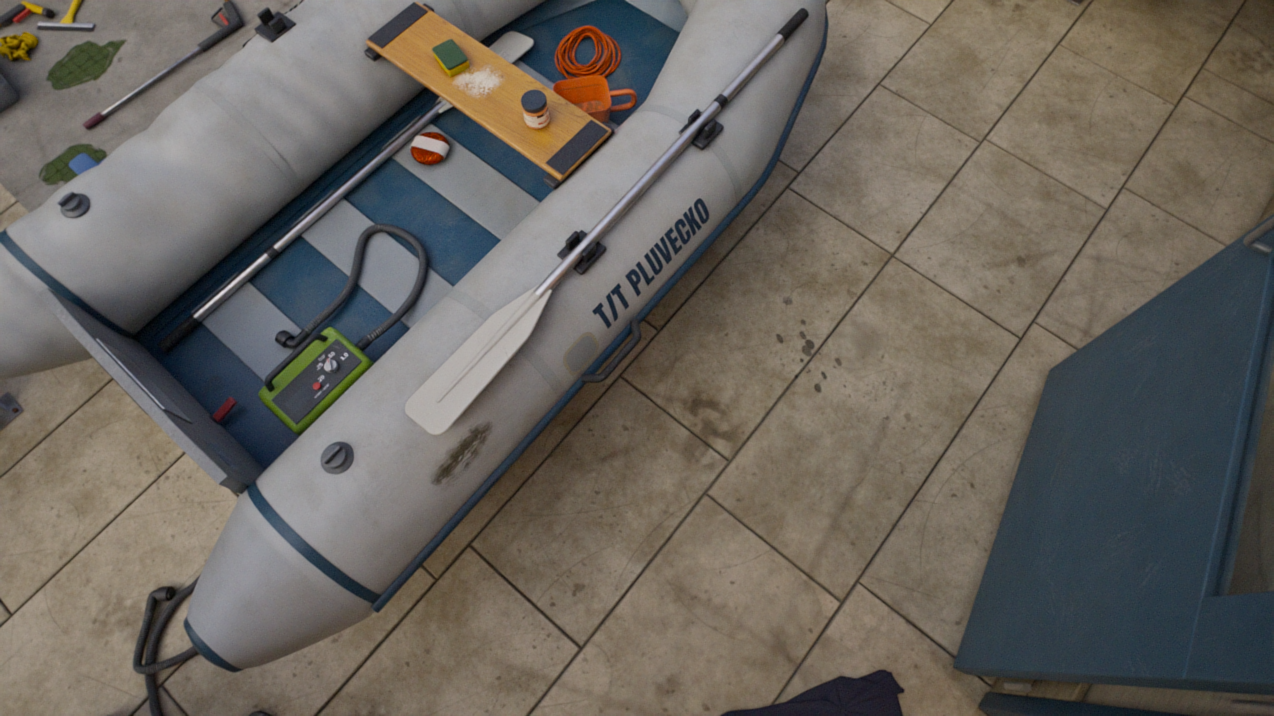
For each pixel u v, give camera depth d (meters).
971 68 2.852
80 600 2.117
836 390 2.336
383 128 2.309
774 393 2.335
